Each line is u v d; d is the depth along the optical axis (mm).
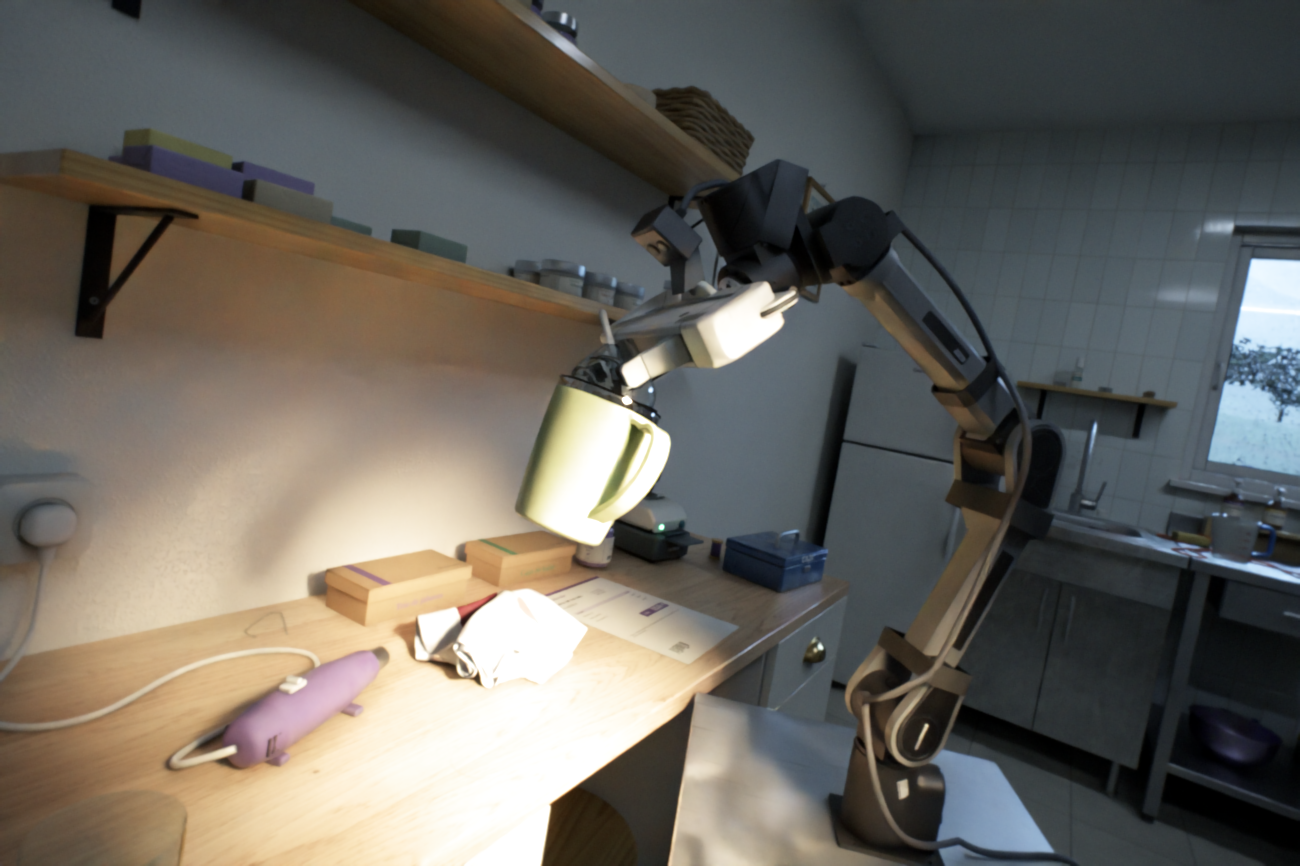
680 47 1554
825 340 2761
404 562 1035
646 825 1317
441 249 878
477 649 805
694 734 801
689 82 1609
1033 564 2492
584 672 895
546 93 1102
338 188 934
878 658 695
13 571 711
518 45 943
